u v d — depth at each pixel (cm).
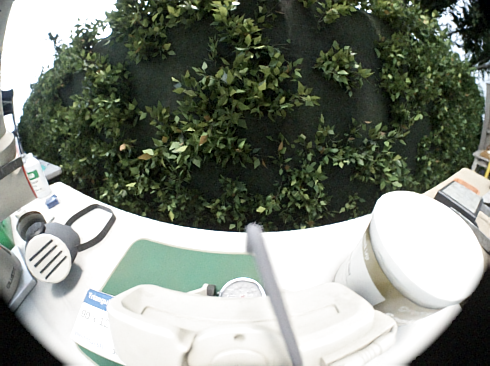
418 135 44.0
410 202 6.5
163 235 20.0
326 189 60.5
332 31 38.7
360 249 7.5
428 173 43.1
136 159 58.6
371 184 57.5
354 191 59.7
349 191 59.9
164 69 50.3
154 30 36.9
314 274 11.9
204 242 19.5
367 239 7.1
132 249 15.3
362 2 29.7
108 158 60.3
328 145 53.8
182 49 47.3
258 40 34.2
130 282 9.8
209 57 46.5
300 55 44.3
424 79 27.9
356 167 52.5
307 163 57.2
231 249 18.2
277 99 44.8
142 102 55.4
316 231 19.3
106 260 11.7
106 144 58.2
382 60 37.5
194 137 39.6
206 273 13.7
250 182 62.3
